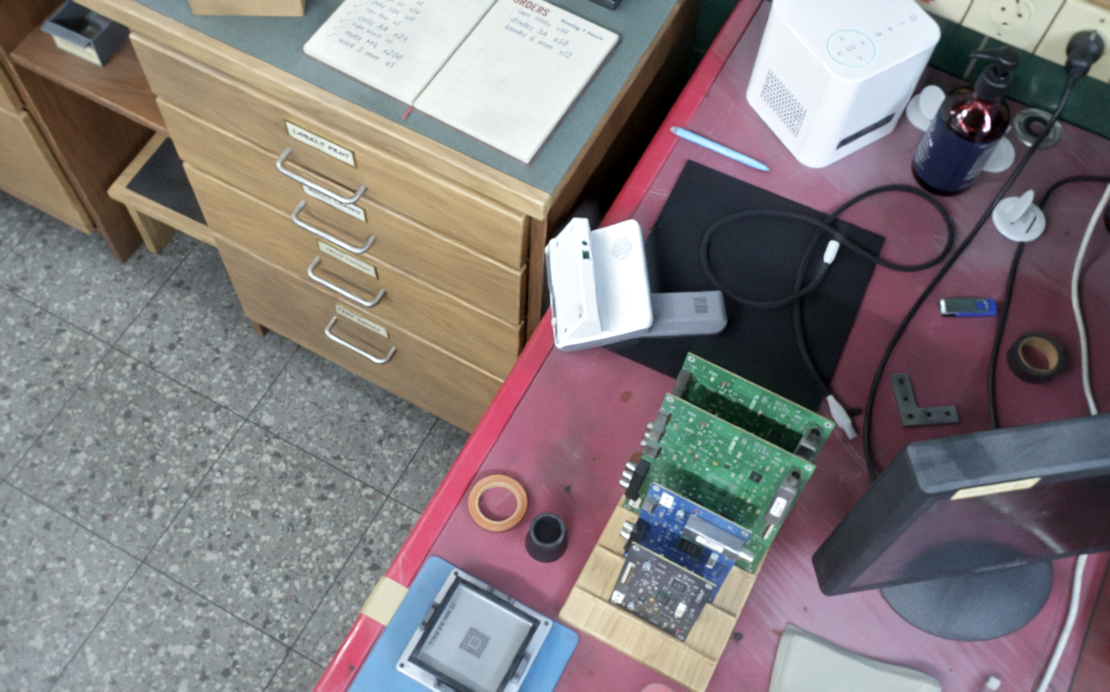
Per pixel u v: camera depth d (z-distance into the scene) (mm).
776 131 1329
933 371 1196
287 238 1610
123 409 2016
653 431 1000
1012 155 1326
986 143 1205
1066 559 1104
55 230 2185
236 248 1740
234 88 1330
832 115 1229
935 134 1236
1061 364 1182
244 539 1912
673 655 1038
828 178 1308
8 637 1826
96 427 1999
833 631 1065
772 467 967
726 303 1223
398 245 1450
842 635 1063
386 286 1573
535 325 1486
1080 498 848
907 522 827
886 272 1251
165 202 1969
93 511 1927
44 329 2086
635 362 1191
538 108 1255
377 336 1743
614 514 1100
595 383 1178
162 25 1309
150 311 2109
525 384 1175
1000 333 1214
